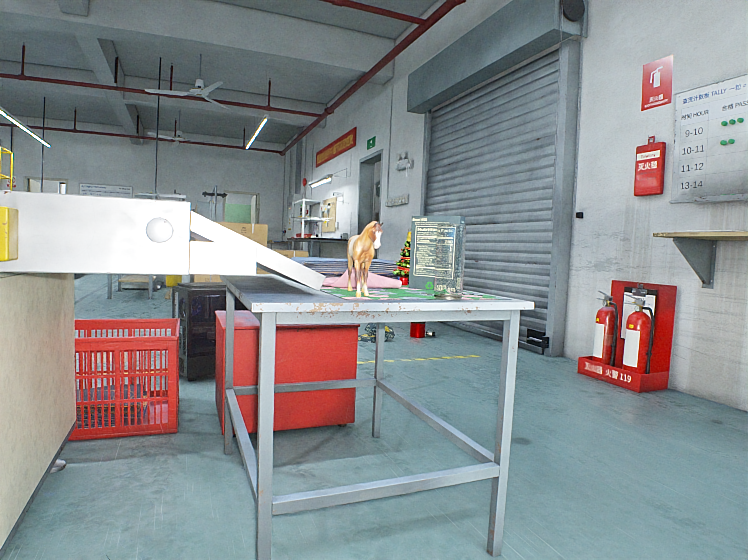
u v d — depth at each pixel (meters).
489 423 1.934
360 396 2.228
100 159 11.077
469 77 3.981
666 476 1.481
